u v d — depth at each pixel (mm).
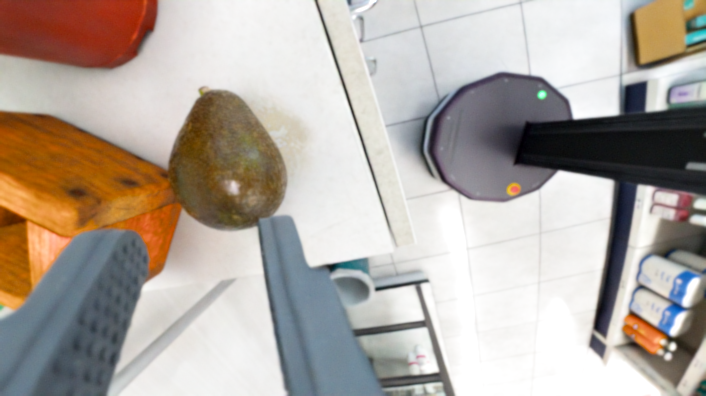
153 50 136
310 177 164
